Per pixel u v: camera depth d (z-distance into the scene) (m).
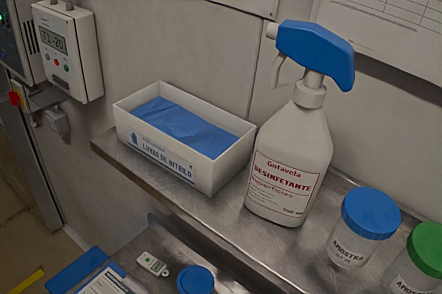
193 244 0.980
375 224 0.363
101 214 1.421
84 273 1.343
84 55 0.754
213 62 0.573
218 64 0.568
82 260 1.388
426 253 0.334
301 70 0.472
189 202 0.489
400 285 0.370
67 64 0.774
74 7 0.737
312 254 0.435
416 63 0.346
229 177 0.521
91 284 0.868
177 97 0.593
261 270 0.426
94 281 0.876
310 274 0.412
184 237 0.994
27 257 1.835
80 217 1.700
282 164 0.400
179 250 0.981
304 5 0.419
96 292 0.852
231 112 0.606
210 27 0.537
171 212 0.884
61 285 1.287
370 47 0.373
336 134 0.488
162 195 0.497
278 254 0.432
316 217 0.484
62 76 0.826
